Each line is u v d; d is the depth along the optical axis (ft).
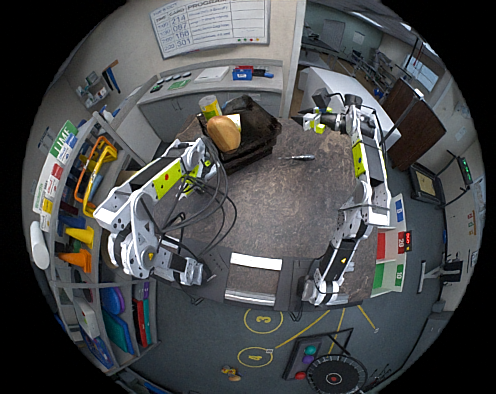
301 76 6.721
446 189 4.014
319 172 2.291
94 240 1.725
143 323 2.685
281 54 3.275
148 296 3.489
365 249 1.817
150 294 3.528
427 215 4.480
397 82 2.691
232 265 1.836
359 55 9.982
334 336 3.134
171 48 2.784
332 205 2.092
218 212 2.094
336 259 1.033
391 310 3.056
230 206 2.122
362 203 0.759
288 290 1.567
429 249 3.724
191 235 1.979
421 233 4.179
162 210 2.113
